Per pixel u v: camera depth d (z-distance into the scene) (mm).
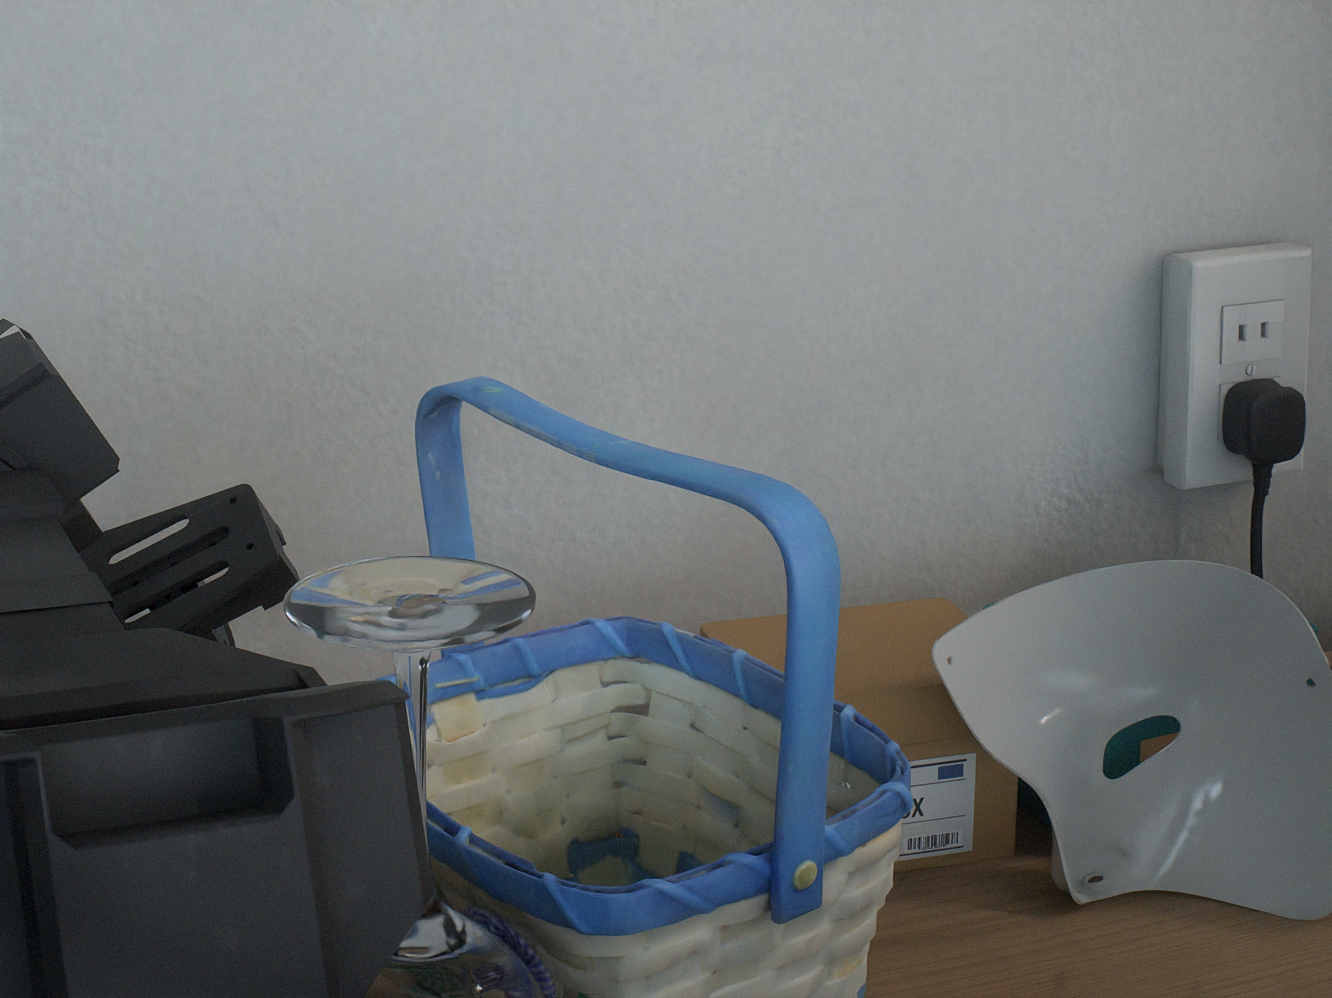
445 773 861
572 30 1028
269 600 770
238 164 997
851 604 1089
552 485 1046
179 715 400
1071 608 909
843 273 1071
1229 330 1088
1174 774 897
